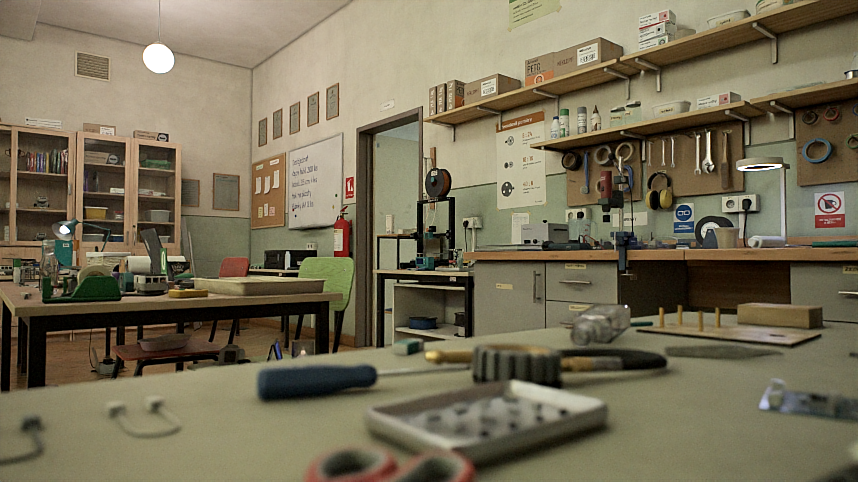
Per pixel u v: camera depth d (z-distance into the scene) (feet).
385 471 0.810
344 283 6.722
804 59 7.951
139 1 17.760
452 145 13.814
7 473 0.886
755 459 0.953
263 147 22.964
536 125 11.743
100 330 18.744
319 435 1.079
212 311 4.879
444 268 10.751
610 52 9.882
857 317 5.537
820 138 7.593
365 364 1.444
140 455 0.968
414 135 19.558
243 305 5.052
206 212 22.730
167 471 0.895
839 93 7.259
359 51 17.298
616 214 10.232
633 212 9.968
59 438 1.058
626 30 10.154
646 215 9.773
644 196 9.813
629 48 10.100
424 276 11.224
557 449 1.002
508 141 12.354
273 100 22.281
